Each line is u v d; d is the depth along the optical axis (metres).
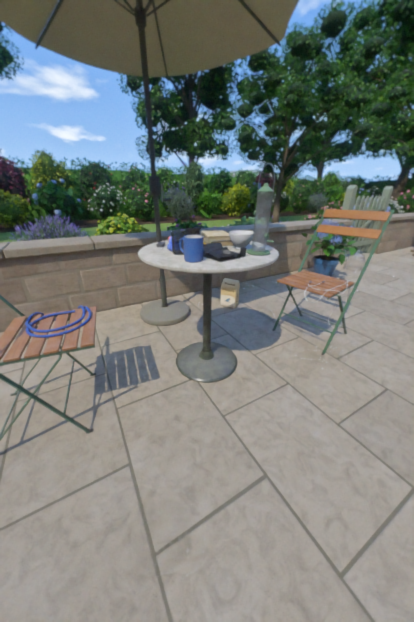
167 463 0.922
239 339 1.712
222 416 1.119
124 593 0.622
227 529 0.740
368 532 0.734
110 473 0.890
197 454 0.954
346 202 3.423
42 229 2.203
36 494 0.827
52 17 1.496
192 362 1.422
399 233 4.304
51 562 0.674
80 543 0.710
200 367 1.382
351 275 3.072
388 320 1.971
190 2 1.464
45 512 0.779
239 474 0.887
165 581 0.640
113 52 1.737
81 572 0.656
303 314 2.073
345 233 1.539
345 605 0.603
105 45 1.684
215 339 1.711
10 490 0.838
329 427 1.065
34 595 0.618
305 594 0.620
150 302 2.172
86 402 1.192
